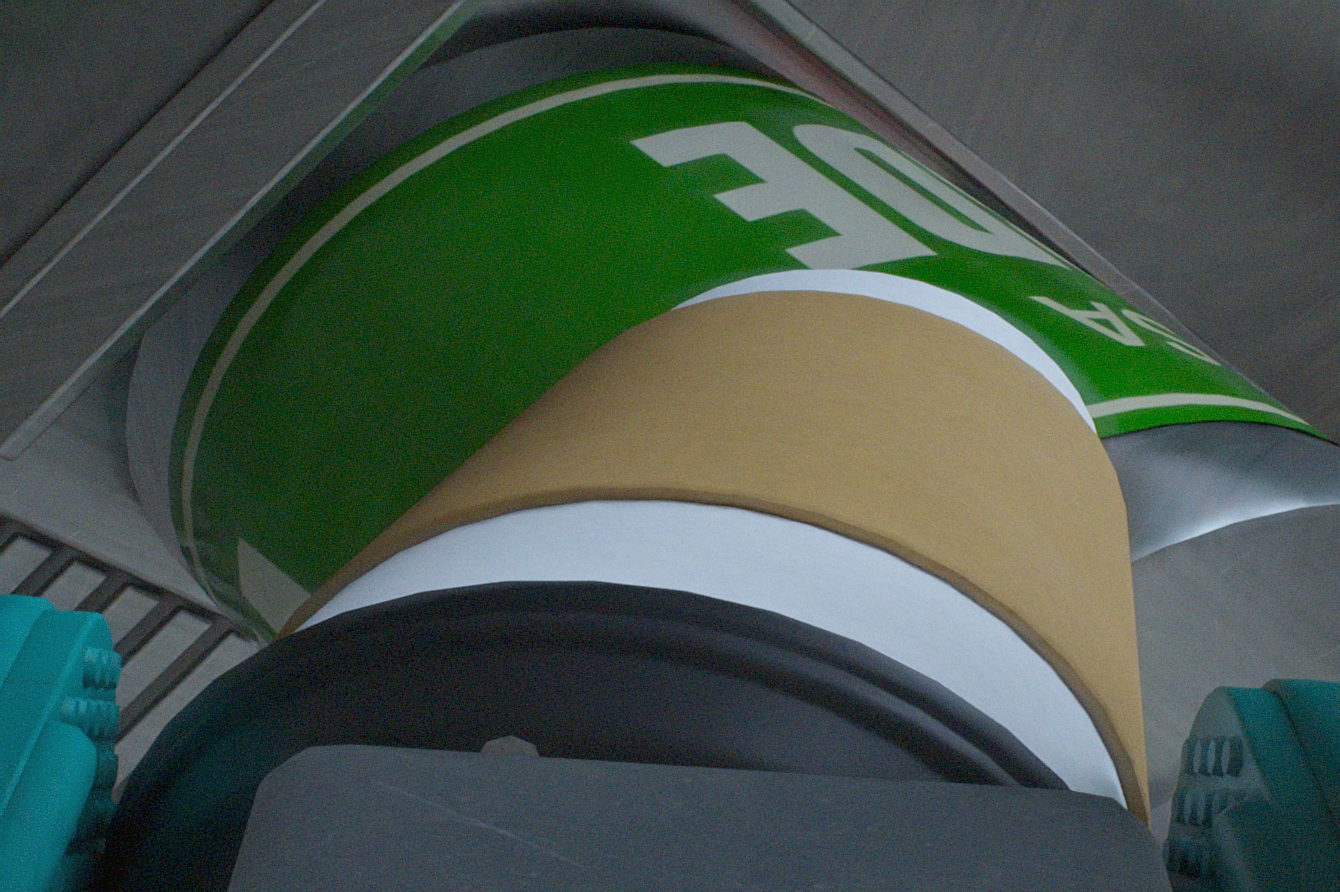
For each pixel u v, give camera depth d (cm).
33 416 42.9
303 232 43.2
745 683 19.8
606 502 22.3
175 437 44.5
